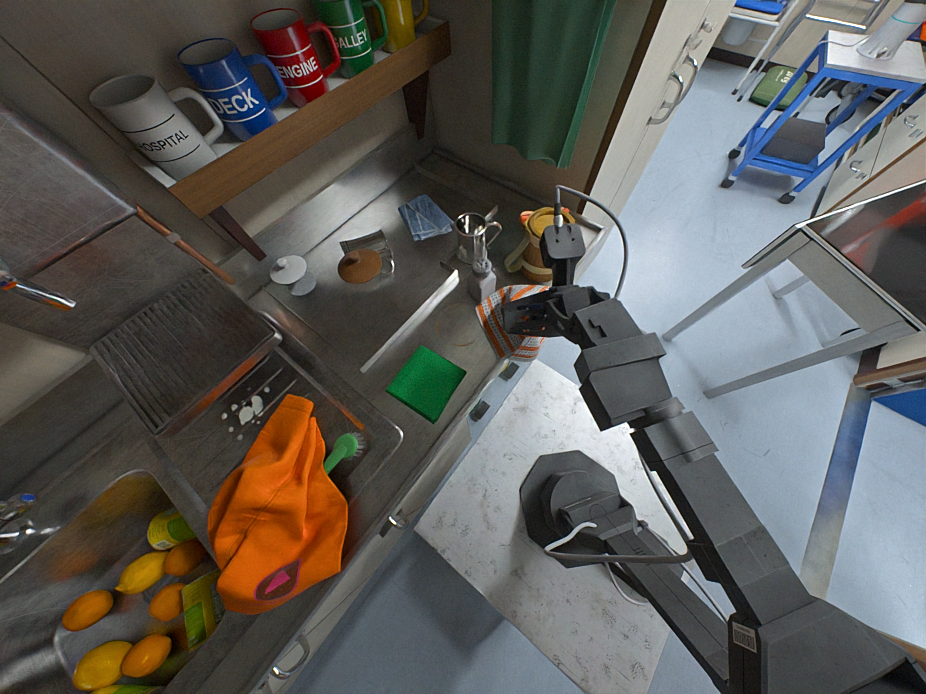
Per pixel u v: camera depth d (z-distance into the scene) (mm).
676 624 280
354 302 650
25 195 282
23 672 494
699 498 208
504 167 790
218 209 477
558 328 322
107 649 504
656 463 226
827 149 2153
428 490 1016
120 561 594
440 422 533
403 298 650
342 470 508
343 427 539
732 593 194
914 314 734
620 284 315
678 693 1005
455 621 1105
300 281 653
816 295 1642
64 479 512
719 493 209
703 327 1583
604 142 593
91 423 551
